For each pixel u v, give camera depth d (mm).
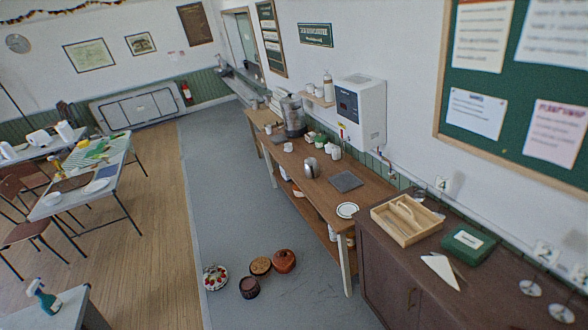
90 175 3054
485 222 1337
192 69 6502
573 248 1036
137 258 2890
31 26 5137
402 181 1867
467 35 1103
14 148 4323
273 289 2298
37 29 5185
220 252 2753
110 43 5698
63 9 5208
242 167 4107
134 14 5650
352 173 2149
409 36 1389
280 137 2933
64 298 1661
